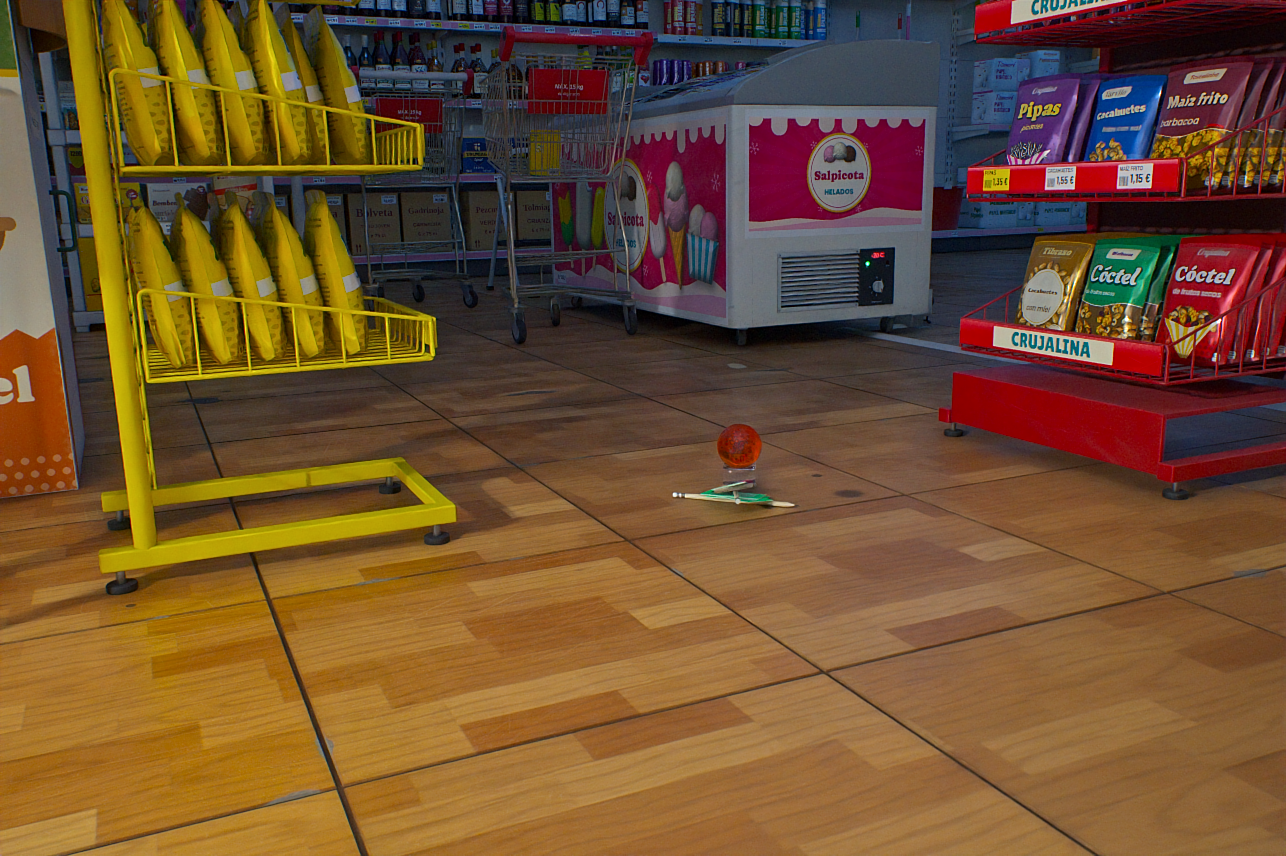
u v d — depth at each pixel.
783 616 1.171
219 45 1.223
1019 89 1.864
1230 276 1.620
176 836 0.795
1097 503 1.556
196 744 0.926
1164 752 0.882
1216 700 0.967
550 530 1.484
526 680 1.031
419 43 5.802
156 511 1.616
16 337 1.670
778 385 2.526
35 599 1.272
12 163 1.626
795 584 1.264
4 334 1.663
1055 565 1.310
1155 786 0.833
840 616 1.168
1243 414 2.114
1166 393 1.709
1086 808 0.805
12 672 1.077
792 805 0.815
